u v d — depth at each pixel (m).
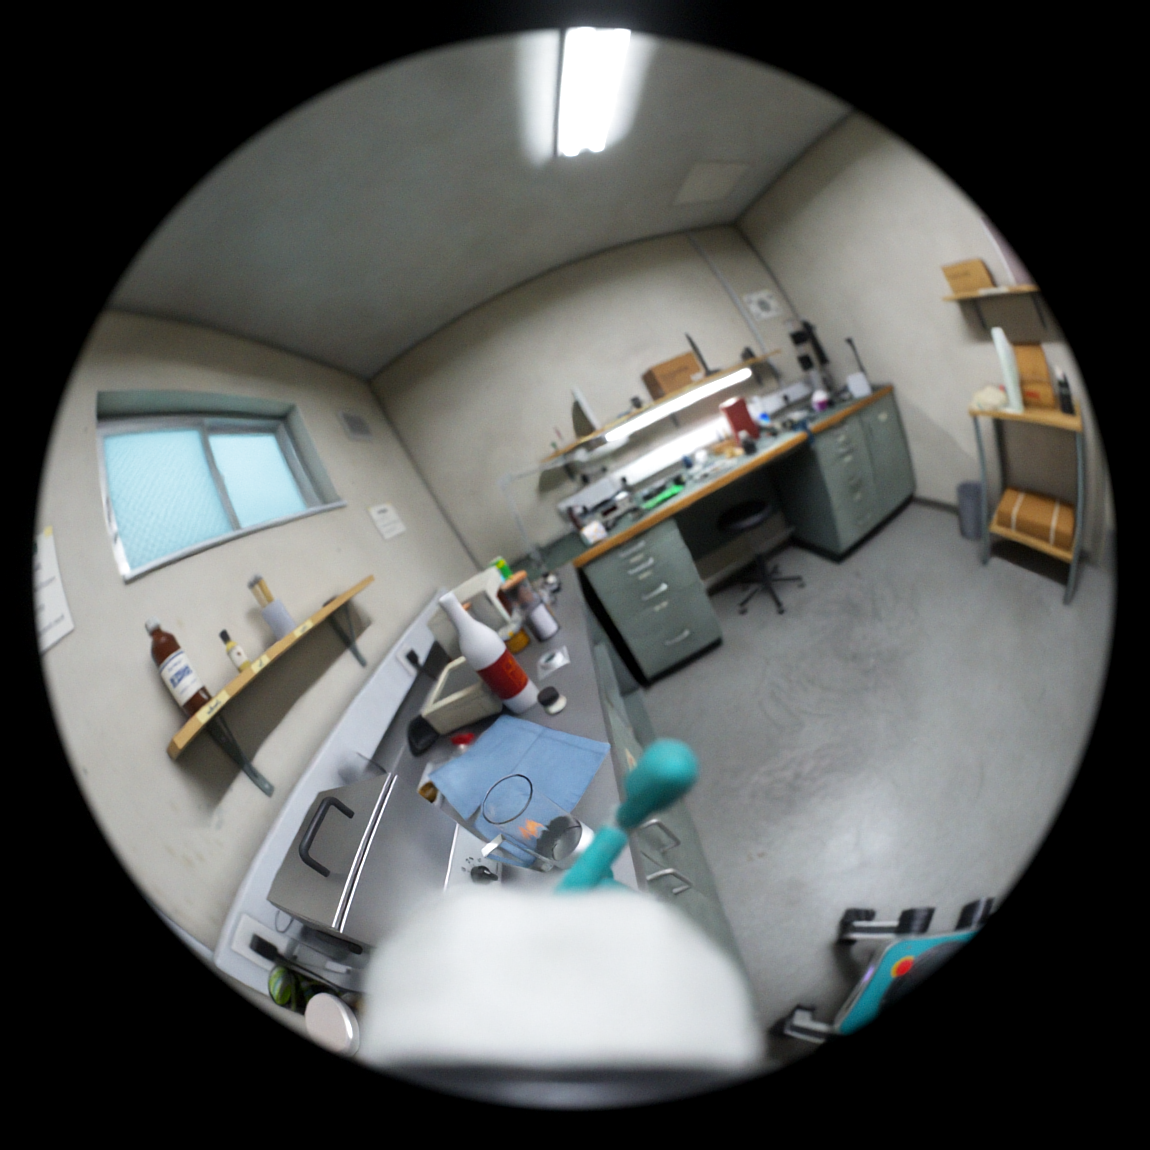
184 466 0.436
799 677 1.245
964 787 0.355
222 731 0.313
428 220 0.710
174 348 0.289
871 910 0.275
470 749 0.619
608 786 0.400
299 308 0.728
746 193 0.978
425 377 1.708
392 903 0.166
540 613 0.892
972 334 0.470
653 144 0.558
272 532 0.656
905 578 1.205
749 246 1.476
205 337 0.413
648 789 0.103
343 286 0.795
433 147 0.350
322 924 0.106
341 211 0.429
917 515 1.443
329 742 0.516
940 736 0.564
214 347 0.465
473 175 0.562
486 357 1.706
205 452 0.517
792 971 0.268
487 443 1.864
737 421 1.625
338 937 0.120
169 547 0.367
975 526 0.910
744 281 1.585
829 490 1.459
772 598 1.815
